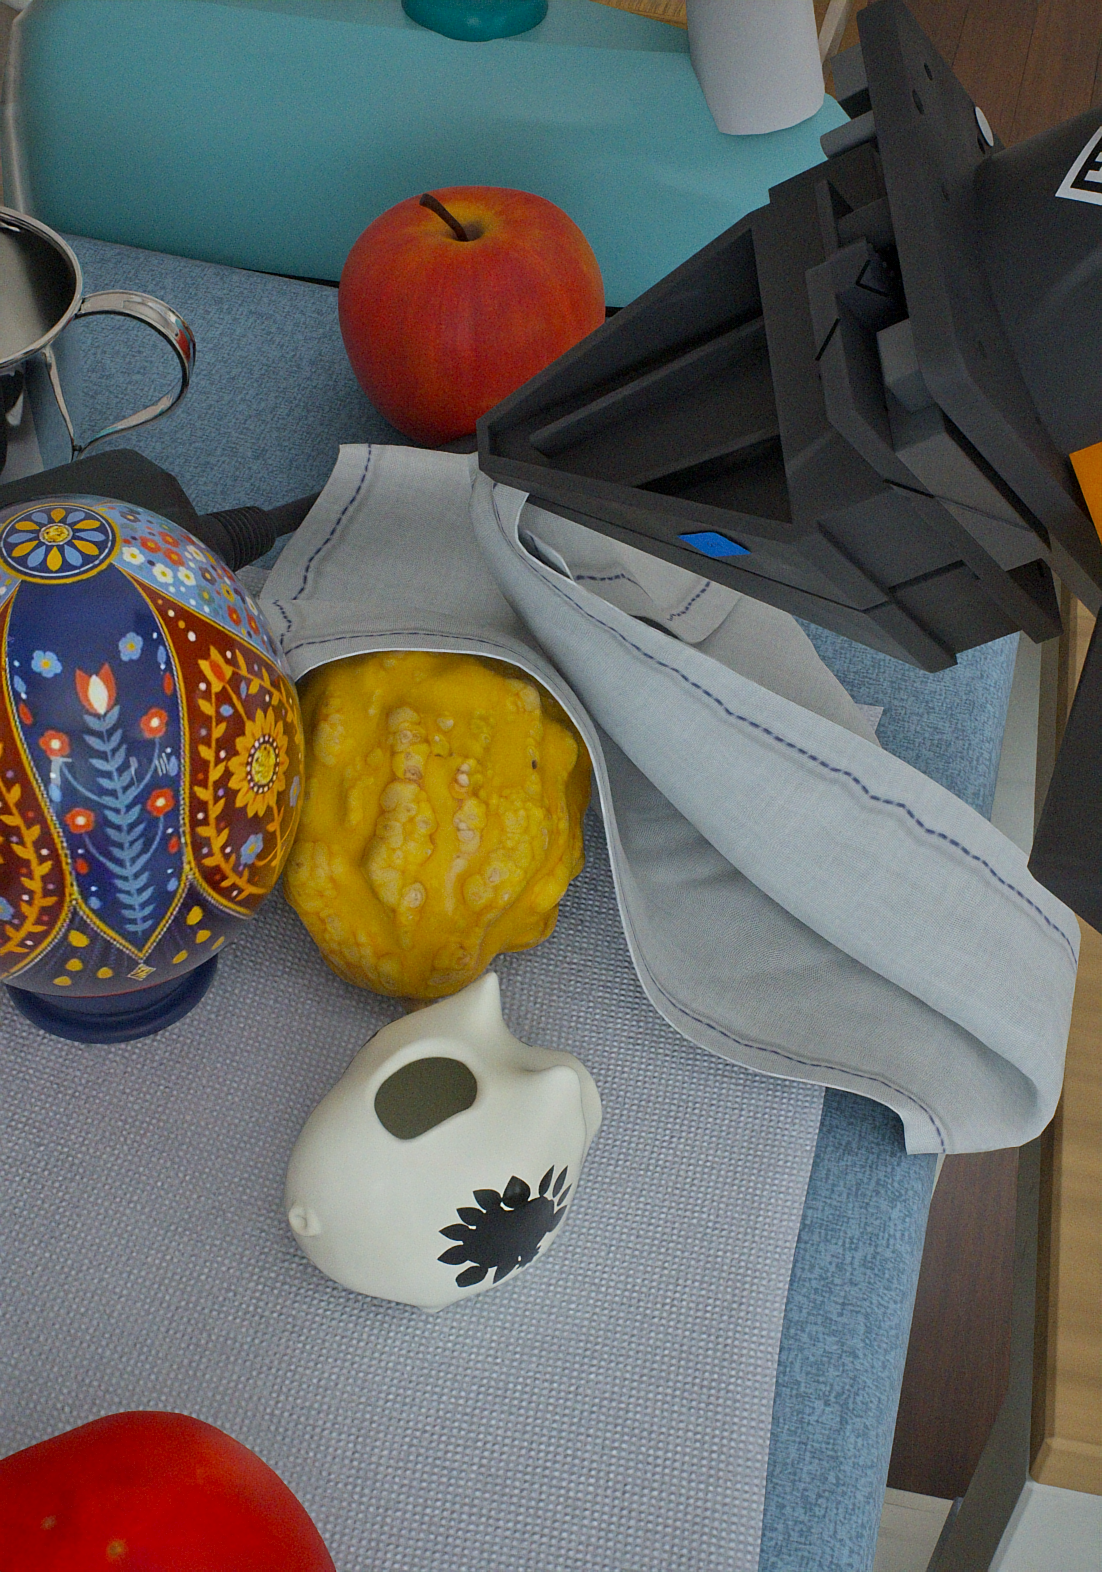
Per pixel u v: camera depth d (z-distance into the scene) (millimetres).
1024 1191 497
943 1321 1433
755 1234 419
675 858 484
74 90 635
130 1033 439
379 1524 374
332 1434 385
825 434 349
